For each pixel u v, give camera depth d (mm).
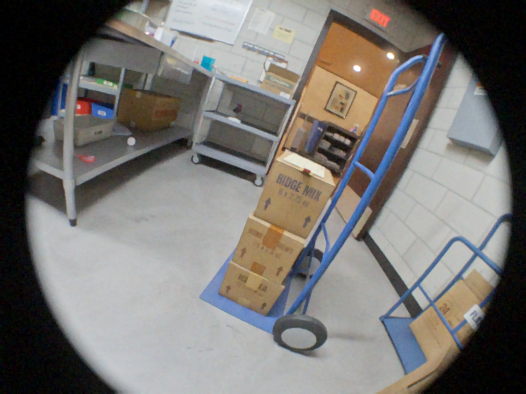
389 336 879
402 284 1250
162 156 1838
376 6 1622
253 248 682
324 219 903
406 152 1462
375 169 1849
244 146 2363
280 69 1630
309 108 4328
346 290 1124
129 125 1502
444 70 1148
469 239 879
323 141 4242
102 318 501
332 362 675
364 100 4223
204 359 544
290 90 1757
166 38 997
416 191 1405
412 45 1762
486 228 791
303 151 4758
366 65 4035
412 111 396
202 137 2302
